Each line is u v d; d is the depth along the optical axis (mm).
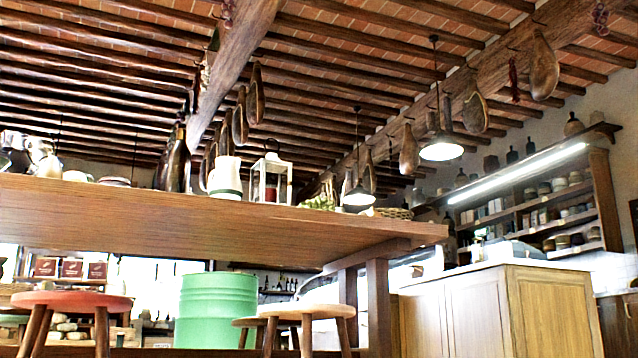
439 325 3898
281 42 4994
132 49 5249
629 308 4478
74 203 1580
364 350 2077
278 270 8708
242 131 4873
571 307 3462
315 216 1777
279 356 1983
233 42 4466
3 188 1451
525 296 3347
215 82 5091
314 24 4769
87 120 6746
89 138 7316
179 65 5480
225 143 5342
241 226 1831
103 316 1479
